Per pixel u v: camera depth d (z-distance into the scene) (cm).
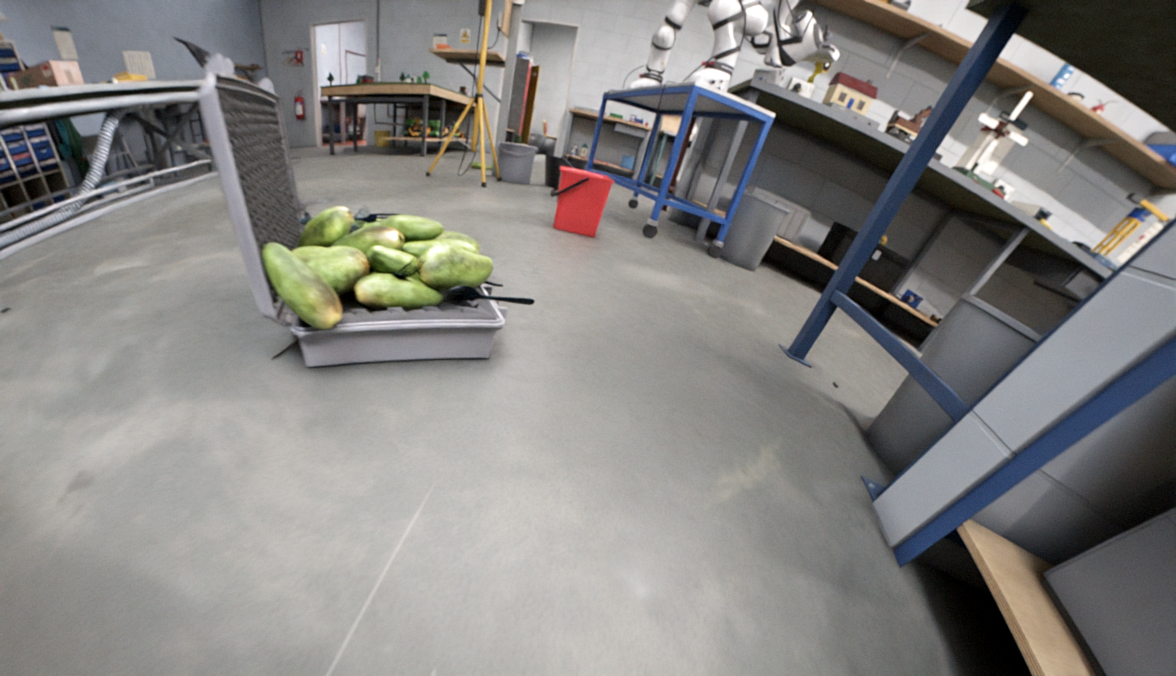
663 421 55.2
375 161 283.4
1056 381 21.2
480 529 40.7
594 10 283.1
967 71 26.2
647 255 124.0
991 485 29.1
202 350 59.4
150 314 69.6
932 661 33.5
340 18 343.0
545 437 49.9
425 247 58.9
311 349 53.0
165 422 48.0
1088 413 18.3
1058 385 21.0
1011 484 26.5
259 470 43.5
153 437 46.1
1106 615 19.9
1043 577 28.9
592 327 72.4
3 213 157.1
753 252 144.6
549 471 46.3
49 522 37.1
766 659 33.7
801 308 127.9
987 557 29.7
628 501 44.6
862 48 93.8
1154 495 18.7
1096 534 25.5
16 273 109.4
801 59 85.4
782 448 56.0
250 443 46.0
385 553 38.3
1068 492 24.9
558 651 33.7
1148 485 18.7
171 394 51.8
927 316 158.6
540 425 51.3
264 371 55.4
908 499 42.5
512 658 33.1
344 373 55.5
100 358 59.0
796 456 55.3
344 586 35.9
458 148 484.9
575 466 47.2
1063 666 20.5
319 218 58.3
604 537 41.3
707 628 35.6
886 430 58.8
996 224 98.3
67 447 44.6
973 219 109.9
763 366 75.8
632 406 56.5
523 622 35.1
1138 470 18.6
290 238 61.2
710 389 63.8
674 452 51.0
